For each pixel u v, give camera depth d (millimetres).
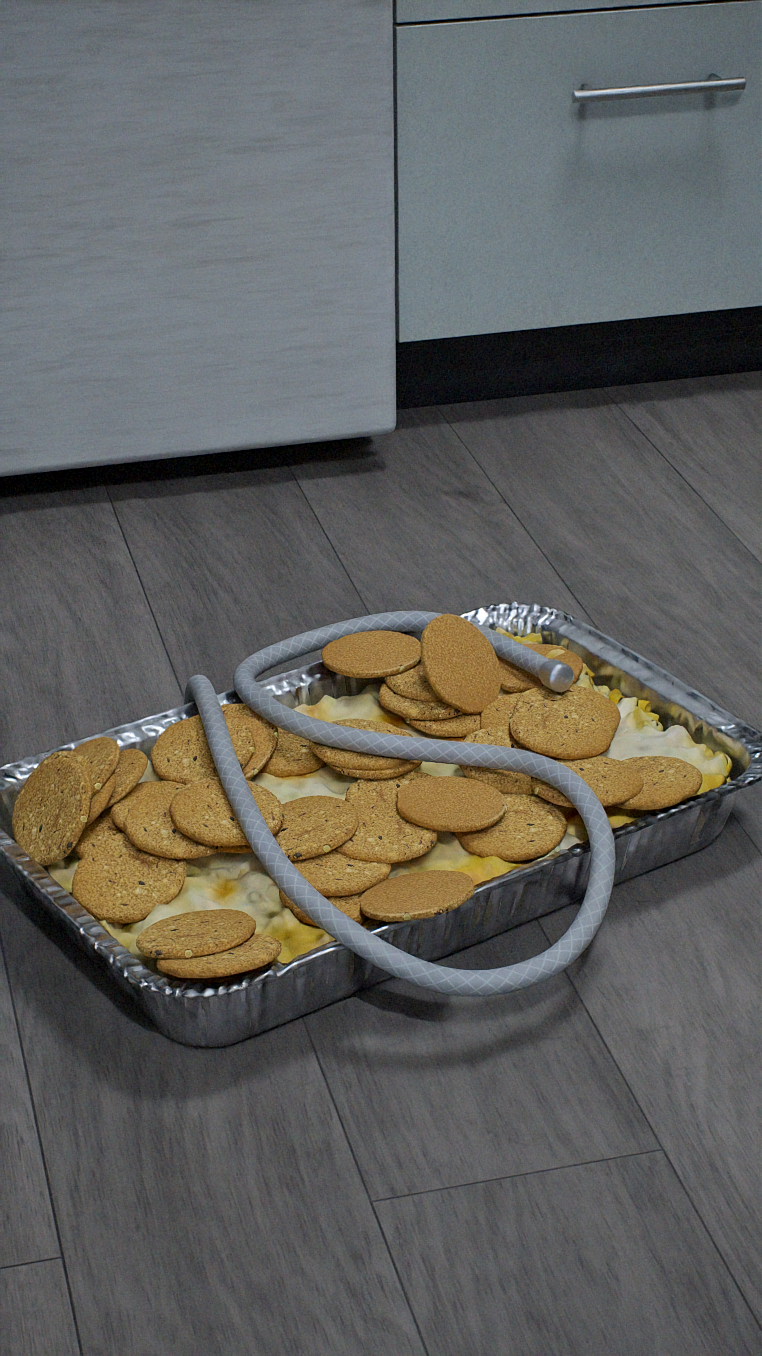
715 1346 1273
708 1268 1326
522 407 2437
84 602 2060
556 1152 1414
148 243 2122
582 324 2440
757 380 2494
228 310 2170
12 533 2185
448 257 2288
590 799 1585
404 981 1567
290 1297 1310
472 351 2424
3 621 2030
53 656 1973
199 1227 1360
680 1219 1361
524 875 1547
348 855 1571
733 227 2348
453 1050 1501
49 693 1917
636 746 1704
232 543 2160
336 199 2146
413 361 2413
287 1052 1502
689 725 1747
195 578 2098
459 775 1690
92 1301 1309
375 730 1709
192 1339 1283
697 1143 1419
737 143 2306
